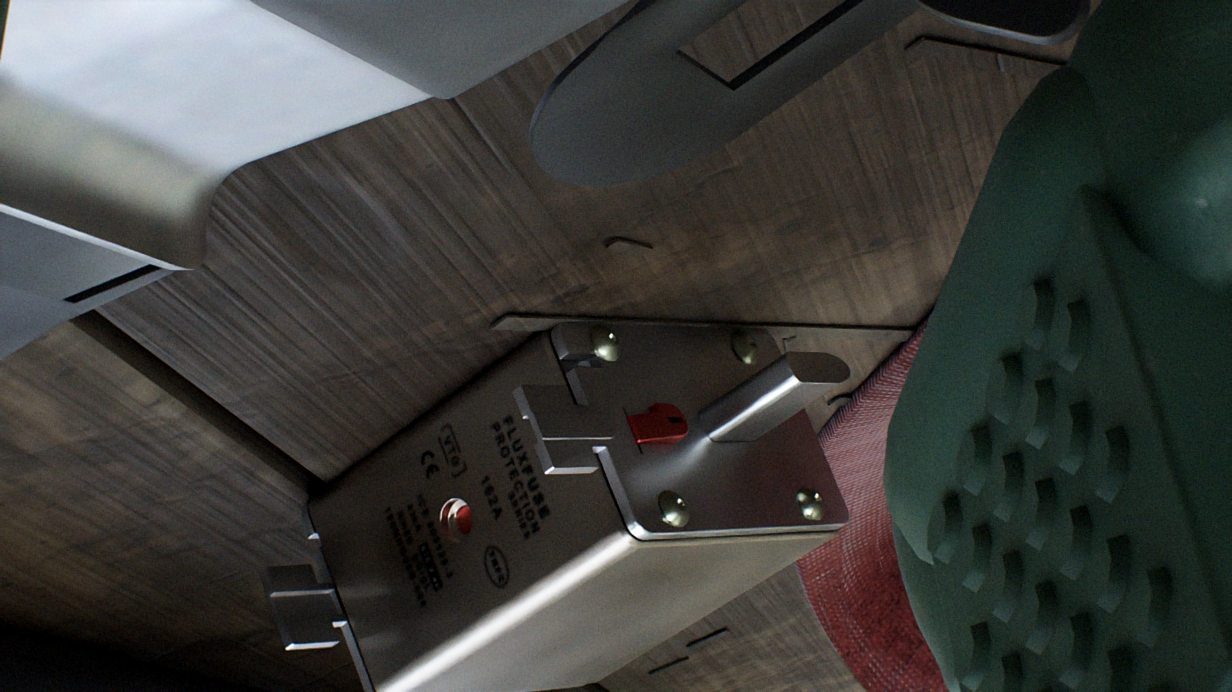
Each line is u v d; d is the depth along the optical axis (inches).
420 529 14.33
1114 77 4.86
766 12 11.58
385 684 14.47
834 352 16.00
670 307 14.34
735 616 20.84
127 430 13.08
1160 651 4.21
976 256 5.10
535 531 13.85
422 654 14.31
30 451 12.86
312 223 11.81
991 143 13.91
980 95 13.28
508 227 12.63
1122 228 4.78
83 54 6.65
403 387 13.96
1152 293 4.64
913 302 15.72
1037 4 6.19
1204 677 4.03
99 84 6.83
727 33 11.63
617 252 13.39
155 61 6.76
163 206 7.52
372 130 11.22
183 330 12.31
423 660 14.31
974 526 5.06
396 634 14.42
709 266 14.01
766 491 14.36
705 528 13.84
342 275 12.42
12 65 6.66
